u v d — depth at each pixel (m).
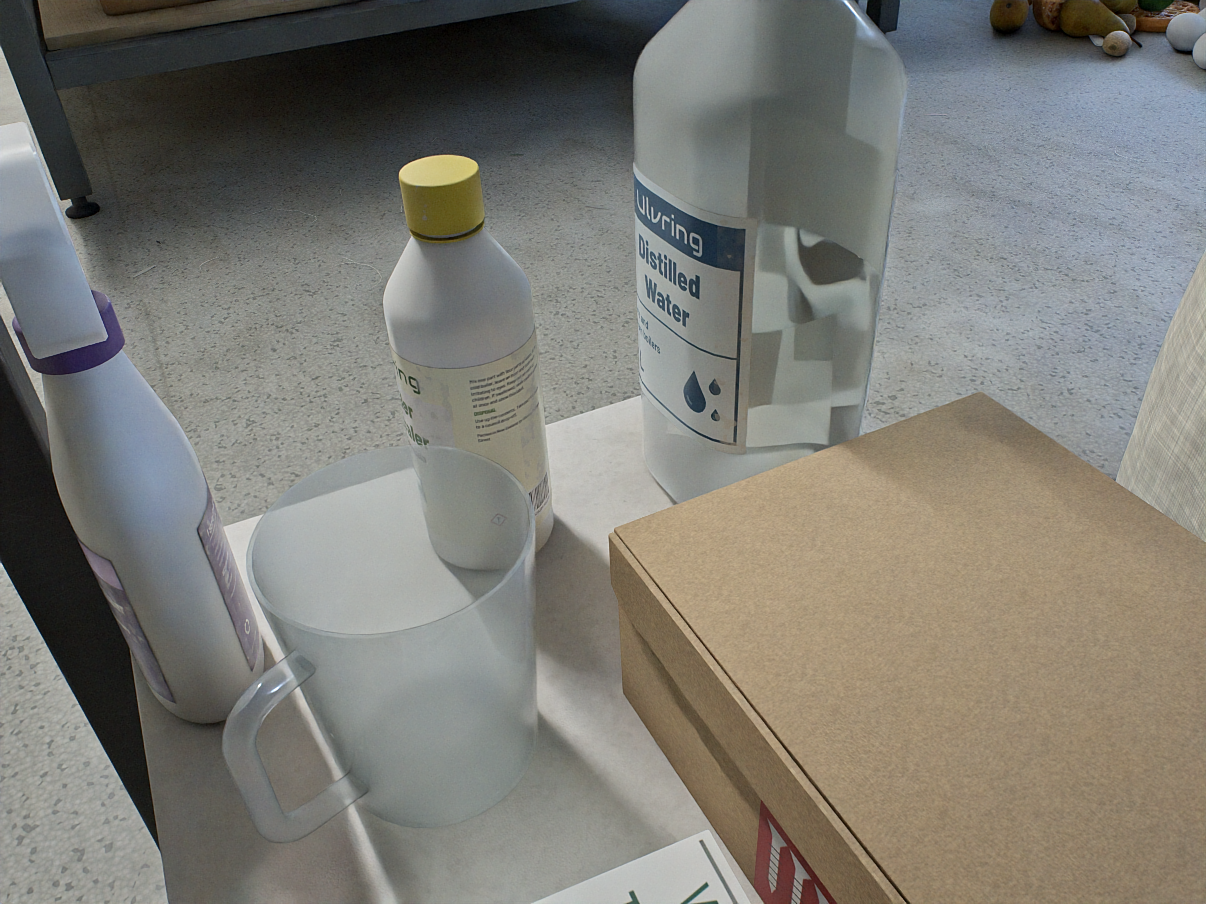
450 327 0.443
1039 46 1.956
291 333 1.216
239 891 0.398
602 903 0.334
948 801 0.303
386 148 1.682
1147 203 1.393
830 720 0.328
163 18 1.473
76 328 0.347
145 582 0.404
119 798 0.715
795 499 0.415
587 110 1.784
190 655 0.431
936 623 0.359
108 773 0.732
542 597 0.517
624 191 1.502
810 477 0.426
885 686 0.338
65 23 1.475
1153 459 0.627
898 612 0.364
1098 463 0.959
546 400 1.081
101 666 0.548
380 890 0.396
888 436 0.446
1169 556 0.380
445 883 0.397
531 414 0.491
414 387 0.469
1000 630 0.355
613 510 0.568
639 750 0.442
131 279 1.347
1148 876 0.282
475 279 0.443
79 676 0.545
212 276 1.343
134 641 0.435
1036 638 0.352
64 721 0.771
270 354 1.180
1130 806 0.300
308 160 1.655
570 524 0.561
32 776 0.733
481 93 1.881
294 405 1.095
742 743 0.344
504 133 1.713
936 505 0.408
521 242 1.383
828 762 0.316
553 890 0.393
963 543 0.390
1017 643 0.350
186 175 1.627
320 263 1.360
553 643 0.493
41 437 0.469
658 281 0.496
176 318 1.258
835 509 0.409
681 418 0.523
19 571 0.498
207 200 1.544
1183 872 0.283
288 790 0.434
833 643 0.354
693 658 0.361
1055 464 0.426
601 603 0.512
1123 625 0.355
